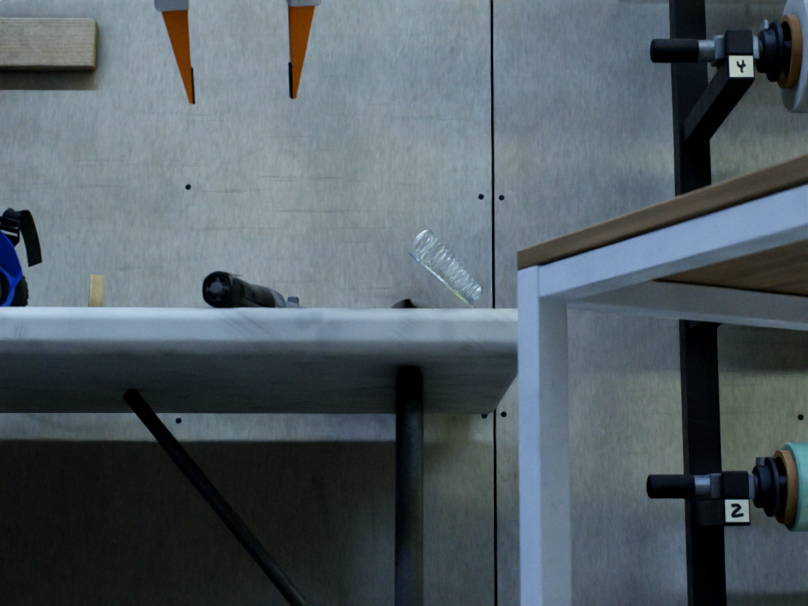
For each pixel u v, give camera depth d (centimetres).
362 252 187.5
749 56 153.7
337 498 181.5
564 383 103.0
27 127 189.9
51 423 182.6
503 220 188.7
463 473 182.4
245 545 146.3
